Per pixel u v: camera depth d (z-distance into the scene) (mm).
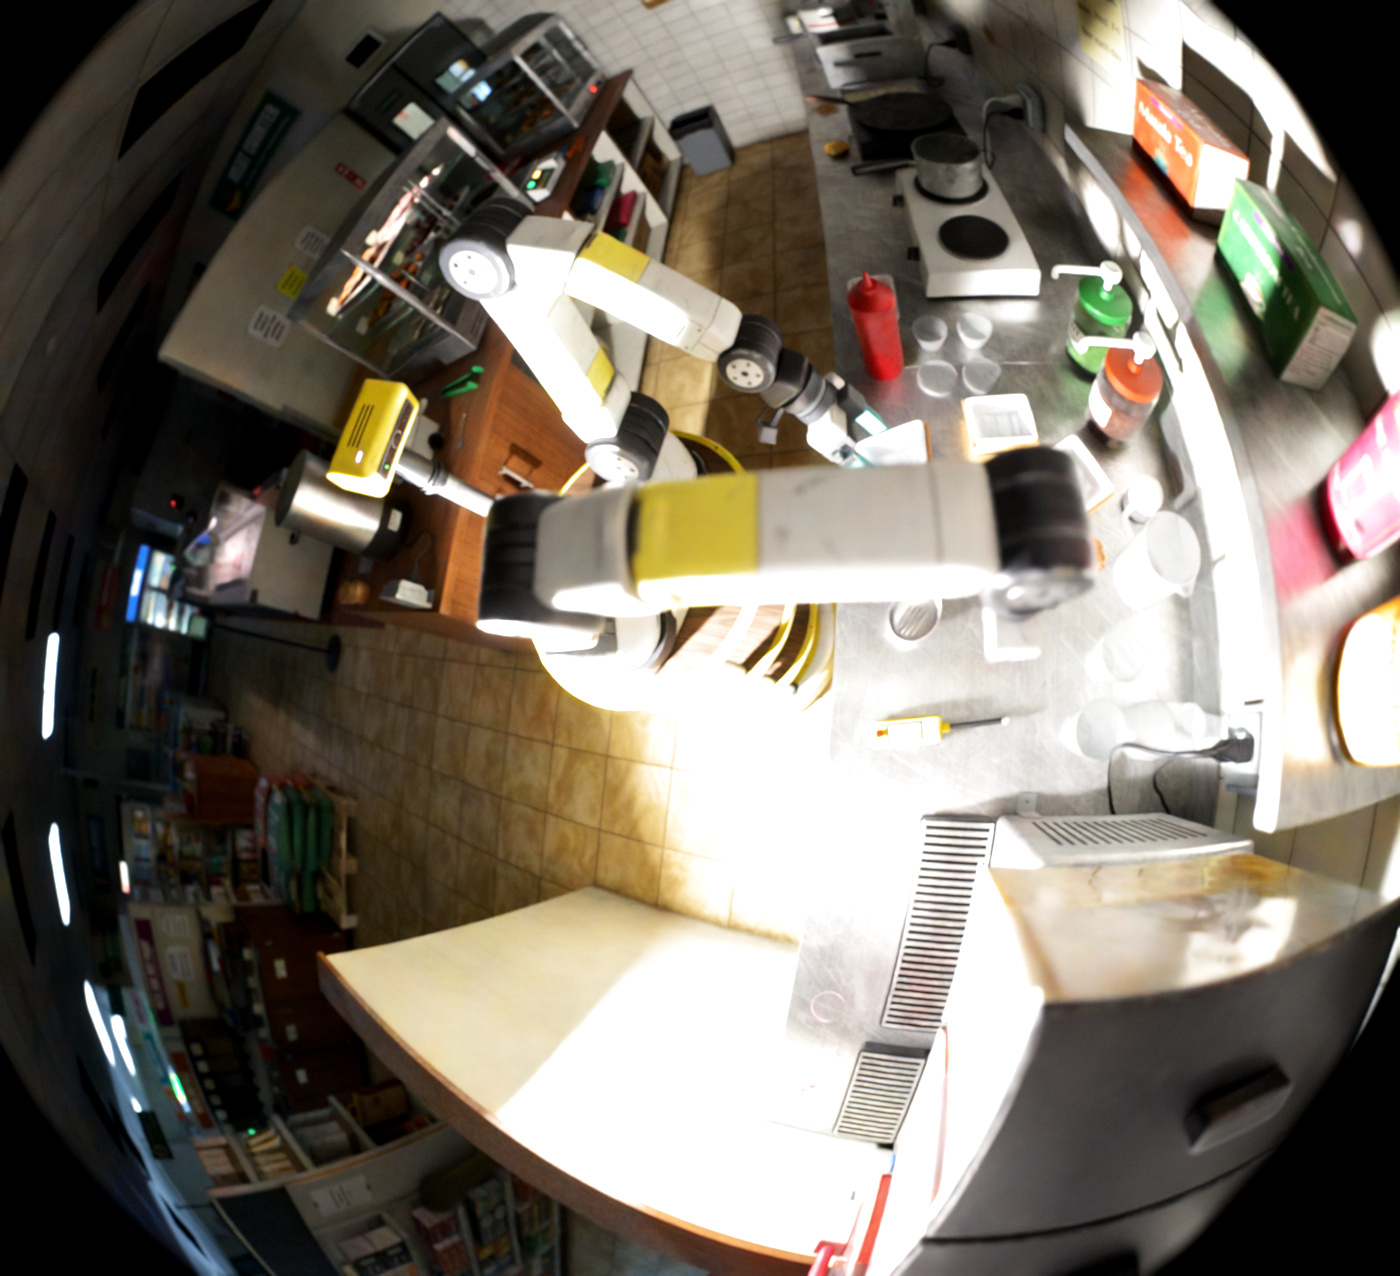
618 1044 844
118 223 870
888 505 234
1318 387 98
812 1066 607
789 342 1983
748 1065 793
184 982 1603
